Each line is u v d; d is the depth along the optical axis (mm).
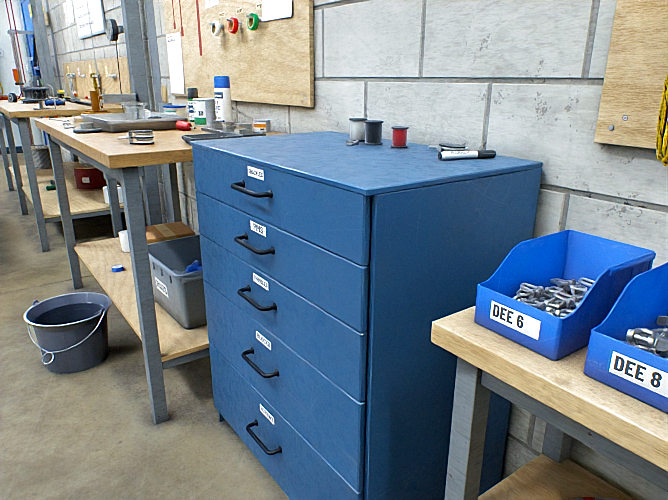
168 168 2916
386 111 1477
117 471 1506
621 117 937
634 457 651
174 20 2593
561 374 692
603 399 638
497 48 1145
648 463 638
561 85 1041
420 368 1023
